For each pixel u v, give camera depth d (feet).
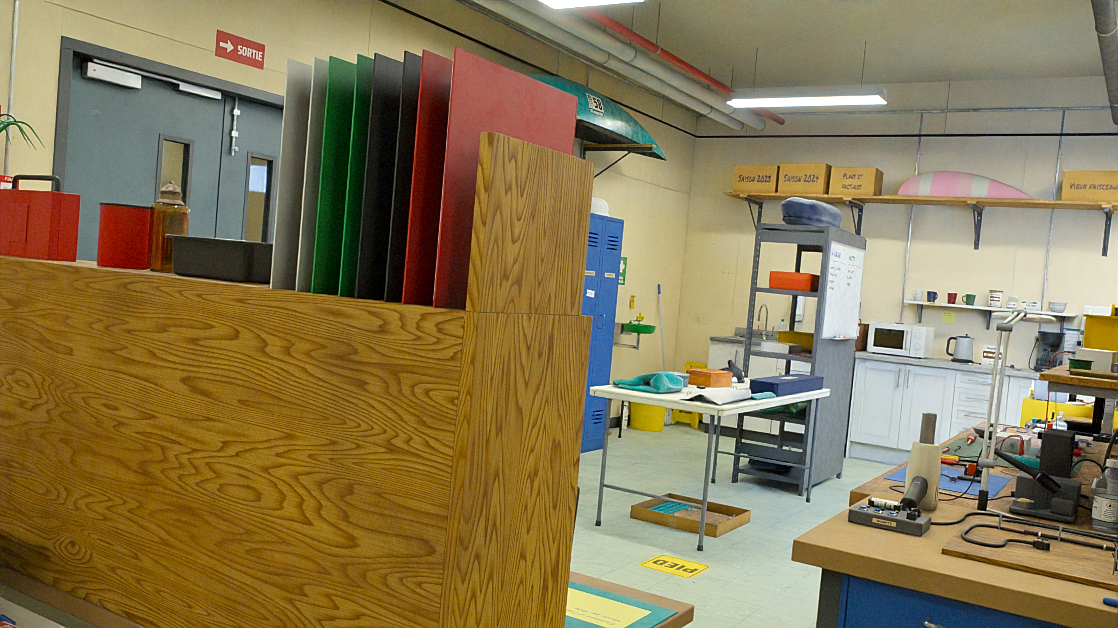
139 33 14.188
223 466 4.170
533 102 3.957
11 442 5.067
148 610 4.434
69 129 13.738
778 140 29.561
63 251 5.498
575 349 4.058
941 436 25.118
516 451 3.748
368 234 3.775
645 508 17.863
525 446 3.800
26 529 4.981
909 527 6.776
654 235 29.231
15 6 12.577
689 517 17.396
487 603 3.679
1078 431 16.206
